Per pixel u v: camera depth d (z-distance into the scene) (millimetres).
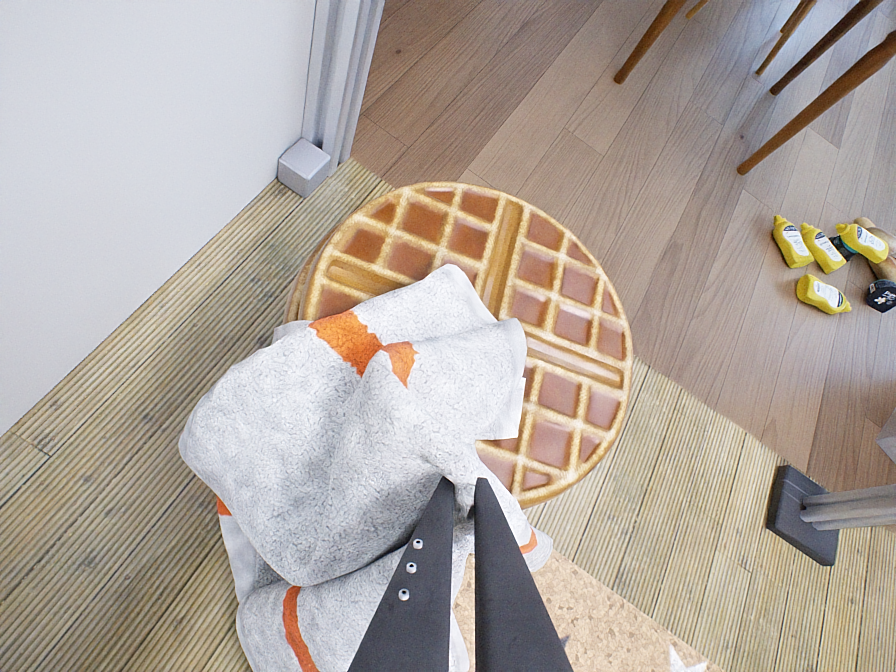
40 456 327
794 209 2070
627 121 1955
